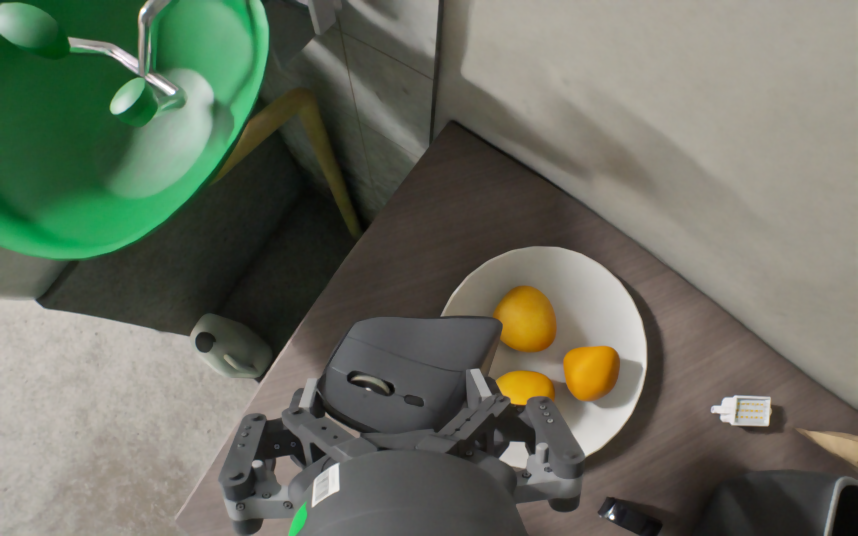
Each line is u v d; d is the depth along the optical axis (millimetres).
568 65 332
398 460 127
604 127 370
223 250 1018
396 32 407
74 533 996
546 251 462
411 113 539
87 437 1051
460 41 382
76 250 271
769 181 288
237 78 358
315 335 448
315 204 1253
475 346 280
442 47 405
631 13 252
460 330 285
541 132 434
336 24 449
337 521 103
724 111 268
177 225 794
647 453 438
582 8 273
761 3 191
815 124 225
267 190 1060
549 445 174
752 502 347
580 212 494
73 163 347
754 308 438
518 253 459
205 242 924
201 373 1124
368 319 277
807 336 408
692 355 465
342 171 927
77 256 267
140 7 358
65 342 1107
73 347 1105
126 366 1107
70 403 1069
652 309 475
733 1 200
